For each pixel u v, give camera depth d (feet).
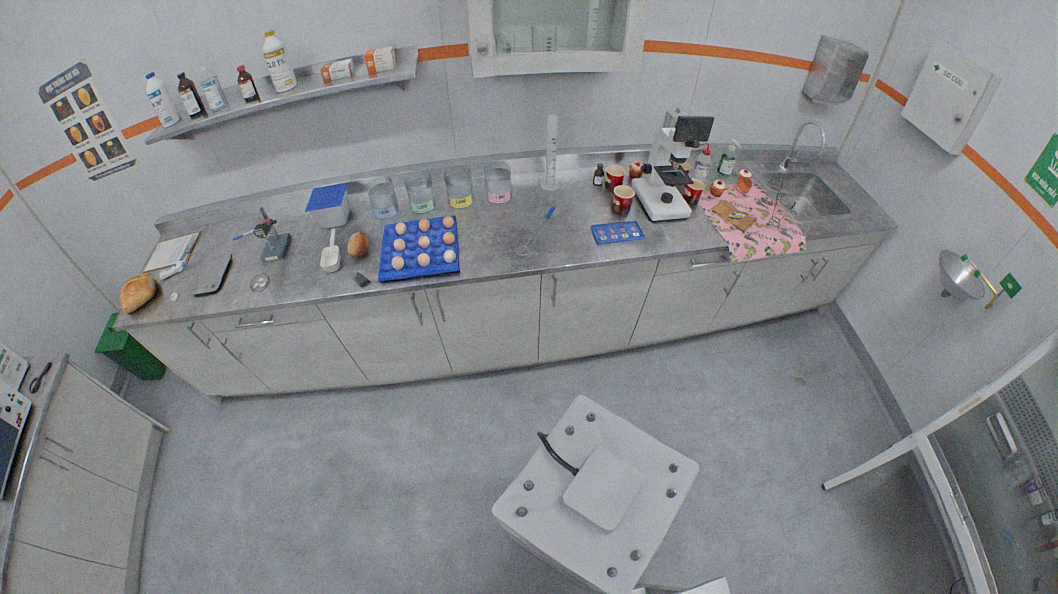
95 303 5.647
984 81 3.004
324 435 6.076
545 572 4.803
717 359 7.144
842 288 7.023
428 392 6.722
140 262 5.662
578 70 4.078
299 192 5.370
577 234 5.033
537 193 5.599
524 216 5.260
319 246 4.899
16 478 2.124
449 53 4.533
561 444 3.480
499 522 5.298
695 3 4.385
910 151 5.032
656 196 5.338
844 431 5.948
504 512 3.063
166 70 3.534
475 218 5.232
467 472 5.809
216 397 6.162
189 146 4.449
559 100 5.334
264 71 4.064
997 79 2.901
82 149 3.706
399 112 5.021
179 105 3.941
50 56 2.521
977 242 3.967
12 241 3.452
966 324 4.276
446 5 4.051
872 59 5.106
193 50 3.505
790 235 5.102
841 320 7.403
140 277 4.154
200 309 4.157
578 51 3.914
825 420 6.142
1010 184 3.205
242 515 4.955
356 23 3.963
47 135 3.241
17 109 2.673
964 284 4.075
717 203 5.537
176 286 4.409
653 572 4.737
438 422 6.359
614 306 5.753
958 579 3.508
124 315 4.026
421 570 4.757
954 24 3.363
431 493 5.558
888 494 4.994
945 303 4.710
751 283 6.037
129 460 4.448
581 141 5.929
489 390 6.777
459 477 5.750
